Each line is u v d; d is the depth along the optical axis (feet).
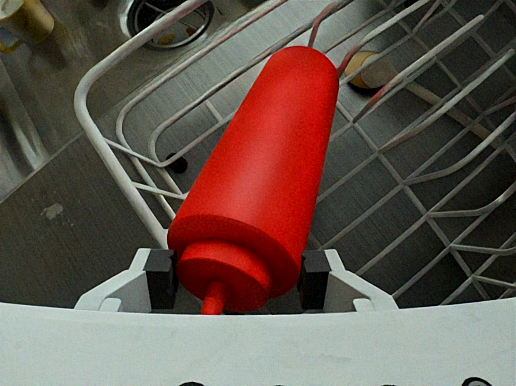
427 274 0.878
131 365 0.237
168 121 0.883
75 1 1.762
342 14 1.000
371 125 0.944
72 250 0.923
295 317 0.297
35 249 0.928
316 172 0.534
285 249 0.409
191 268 0.418
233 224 0.397
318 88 0.647
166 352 0.252
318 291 0.420
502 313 0.291
